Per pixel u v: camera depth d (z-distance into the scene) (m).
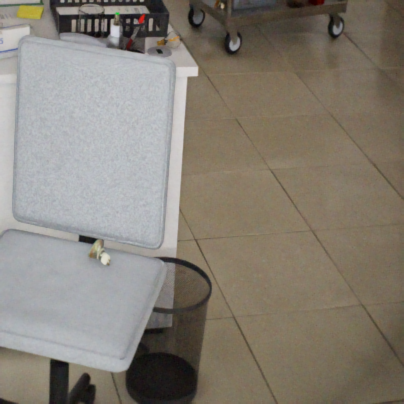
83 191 2.948
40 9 3.537
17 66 2.930
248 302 3.713
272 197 4.354
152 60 2.829
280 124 4.942
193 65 3.237
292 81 5.375
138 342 2.666
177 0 6.300
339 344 3.537
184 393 3.273
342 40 5.897
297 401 3.279
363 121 5.020
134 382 3.304
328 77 5.444
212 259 3.934
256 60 5.582
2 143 3.179
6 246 2.942
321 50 5.754
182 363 3.158
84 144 2.924
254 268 3.898
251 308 3.684
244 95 5.196
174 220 3.389
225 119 4.956
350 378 3.388
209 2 5.781
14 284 2.793
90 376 3.325
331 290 3.804
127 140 2.889
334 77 5.449
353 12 6.294
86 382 3.152
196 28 5.928
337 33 5.906
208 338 3.524
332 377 3.387
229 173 4.509
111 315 2.682
